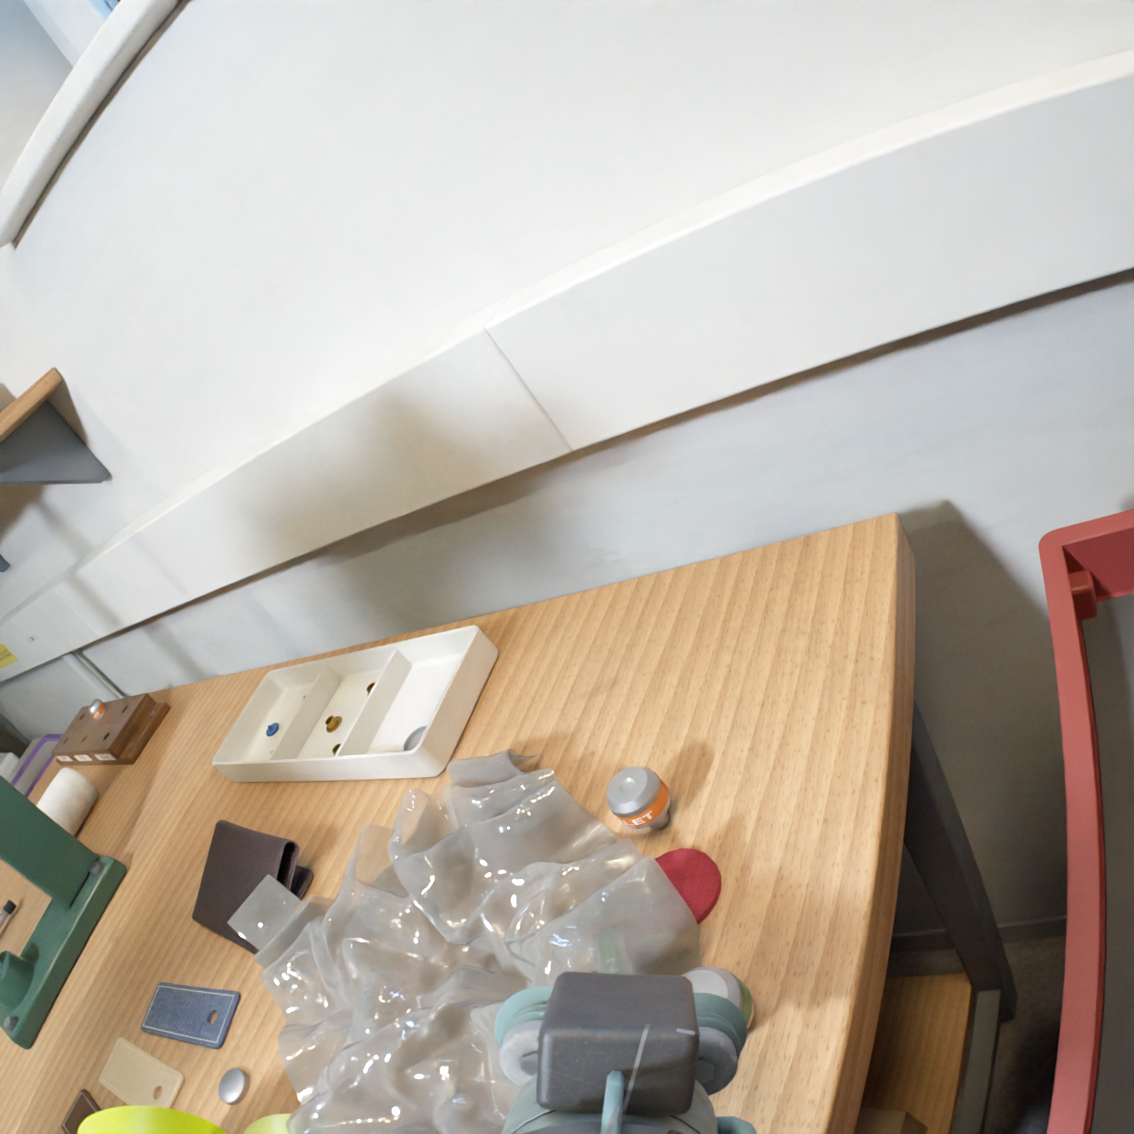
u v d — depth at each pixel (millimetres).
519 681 523
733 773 365
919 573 544
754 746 370
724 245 383
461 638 565
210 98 446
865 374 455
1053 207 302
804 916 286
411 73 406
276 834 547
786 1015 256
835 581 421
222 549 719
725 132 382
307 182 478
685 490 564
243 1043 392
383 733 562
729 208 372
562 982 163
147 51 427
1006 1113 709
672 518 586
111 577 844
